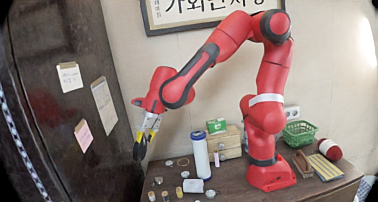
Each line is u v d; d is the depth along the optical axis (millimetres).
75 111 493
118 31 851
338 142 1172
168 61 913
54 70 424
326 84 1037
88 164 508
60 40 463
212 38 580
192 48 907
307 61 985
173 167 962
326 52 981
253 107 662
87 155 513
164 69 639
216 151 889
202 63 547
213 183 808
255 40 648
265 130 603
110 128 715
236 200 695
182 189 799
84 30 613
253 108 660
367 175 1340
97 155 572
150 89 657
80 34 581
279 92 624
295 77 1004
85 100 560
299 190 678
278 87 622
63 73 461
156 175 916
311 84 1026
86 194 462
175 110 988
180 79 547
